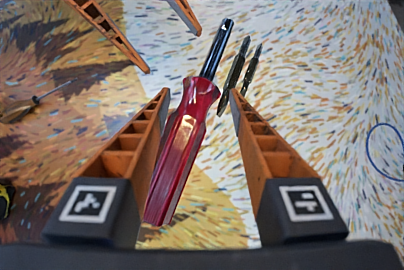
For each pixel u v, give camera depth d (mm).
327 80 458
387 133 455
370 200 438
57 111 418
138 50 440
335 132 448
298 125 444
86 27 438
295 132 442
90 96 425
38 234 392
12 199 395
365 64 468
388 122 458
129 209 72
